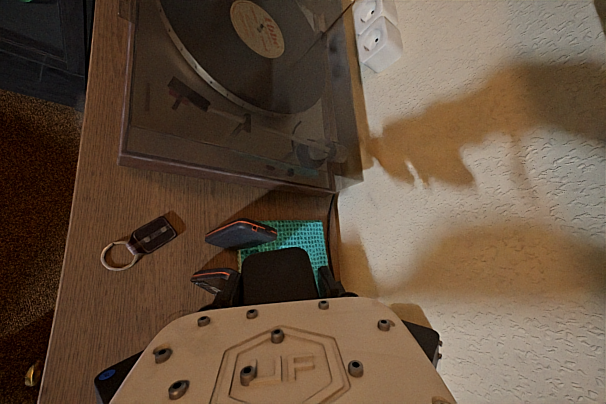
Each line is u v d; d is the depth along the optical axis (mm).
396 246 474
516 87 357
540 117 335
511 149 354
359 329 98
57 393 268
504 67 370
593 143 299
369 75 559
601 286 285
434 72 448
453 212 403
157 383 78
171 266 352
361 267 530
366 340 92
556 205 316
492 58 382
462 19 421
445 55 436
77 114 967
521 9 363
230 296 153
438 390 74
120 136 303
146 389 76
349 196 573
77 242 299
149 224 342
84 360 283
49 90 837
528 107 345
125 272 320
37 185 862
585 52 312
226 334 97
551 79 331
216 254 393
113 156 339
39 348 792
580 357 293
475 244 376
